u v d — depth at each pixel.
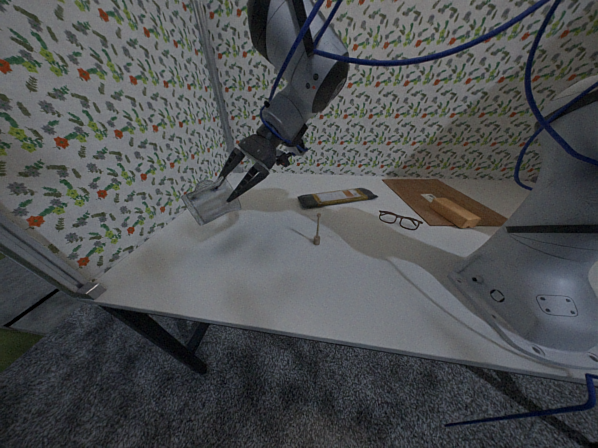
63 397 0.760
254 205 0.700
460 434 0.656
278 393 0.758
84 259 0.389
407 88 0.713
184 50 0.621
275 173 1.017
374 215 0.622
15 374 0.830
